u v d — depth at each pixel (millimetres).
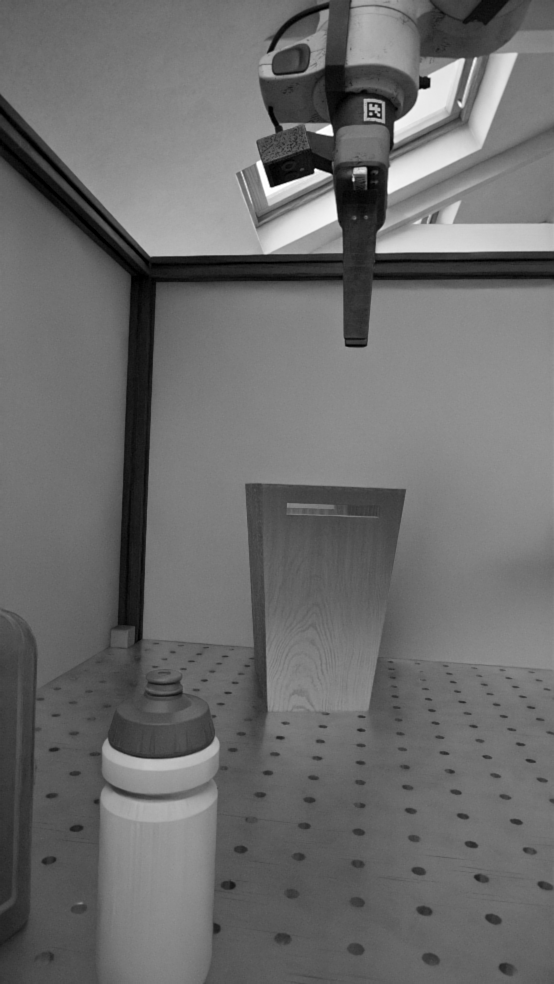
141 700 390
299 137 501
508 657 1181
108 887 370
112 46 1475
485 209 3706
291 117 545
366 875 519
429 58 1656
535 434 1174
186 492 1273
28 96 1509
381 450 1216
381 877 517
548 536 1171
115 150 1832
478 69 2496
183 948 368
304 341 1238
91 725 818
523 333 1178
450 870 530
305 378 1238
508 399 1181
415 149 2915
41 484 938
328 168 522
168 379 1278
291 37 1653
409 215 3066
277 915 465
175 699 389
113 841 368
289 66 491
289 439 1242
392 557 880
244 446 1255
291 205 2948
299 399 1239
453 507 1196
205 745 381
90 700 912
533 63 2352
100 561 1160
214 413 1264
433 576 1201
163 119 1793
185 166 2053
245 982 400
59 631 1012
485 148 2897
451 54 531
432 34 514
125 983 363
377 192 479
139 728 368
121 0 1367
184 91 1721
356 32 472
